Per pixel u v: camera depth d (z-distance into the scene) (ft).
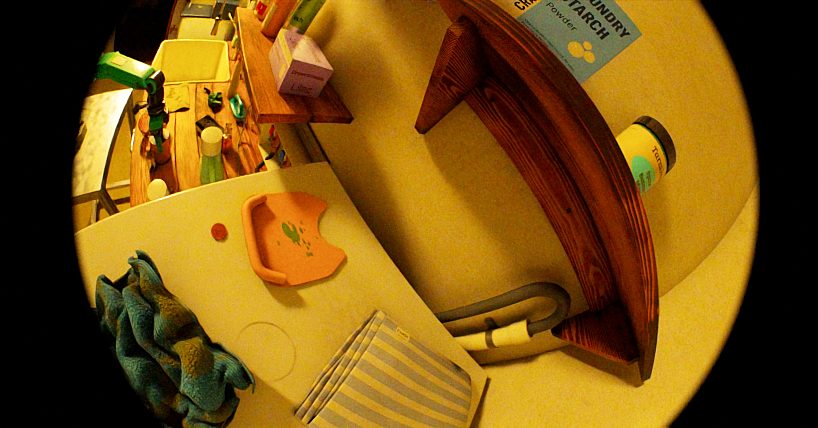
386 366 0.689
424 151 1.254
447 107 1.023
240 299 0.536
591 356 0.763
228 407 0.181
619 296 0.718
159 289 0.213
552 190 0.898
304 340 0.632
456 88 0.859
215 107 1.776
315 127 1.694
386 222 1.545
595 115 0.320
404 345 0.825
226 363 0.294
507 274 1.182
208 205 0.601
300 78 0.985
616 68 0.576
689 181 0.420
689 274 0.409
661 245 0.596
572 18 0.408
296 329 0.640
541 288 0.946
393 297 1.116
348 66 1.361
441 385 0.772
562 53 0.490
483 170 1.112
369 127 1.405
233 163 1.780
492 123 0.967
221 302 0.465
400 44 1.128
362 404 0.504
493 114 0.952
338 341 0.734
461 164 1.165
